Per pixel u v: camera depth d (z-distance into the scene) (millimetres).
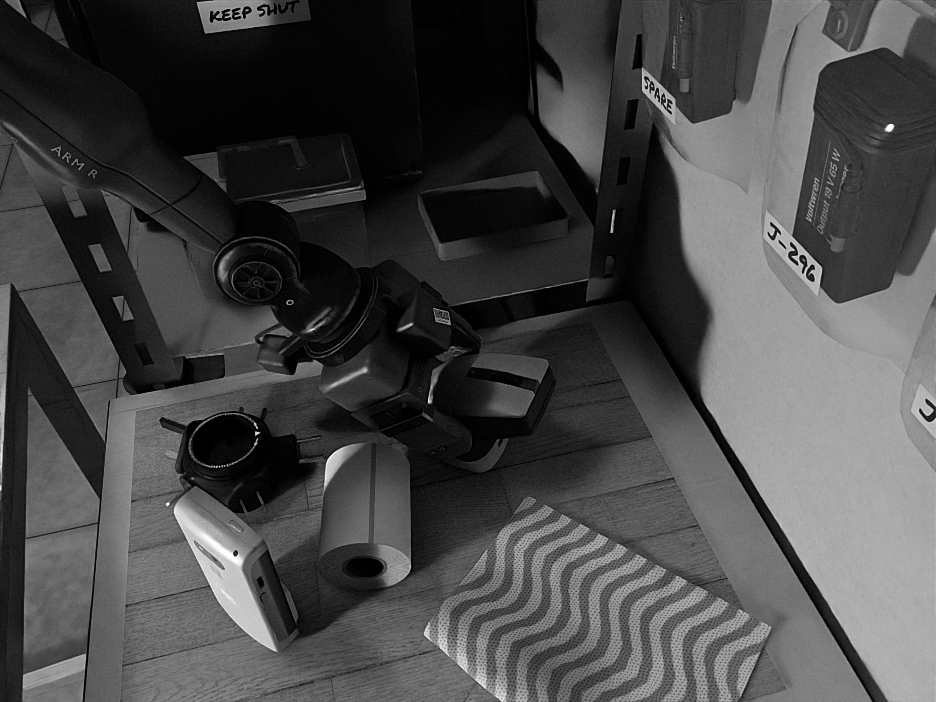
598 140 754
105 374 1860
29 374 775
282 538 558
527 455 603
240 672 492
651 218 670
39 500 1616
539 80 894
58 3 621
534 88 918
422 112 934
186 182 423
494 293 706
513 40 963
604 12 682
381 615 516
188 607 523
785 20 443
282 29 678
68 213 543
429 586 530
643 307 725
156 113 702
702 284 602
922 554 417
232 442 585
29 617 1438
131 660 499
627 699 473
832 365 462
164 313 698
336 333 491
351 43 701
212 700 480
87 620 1431
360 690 482
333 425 629
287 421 633
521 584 527
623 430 618
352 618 515
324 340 497
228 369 1172
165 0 639
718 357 600
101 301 600
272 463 573
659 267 673
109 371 1867
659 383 653
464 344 589
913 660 442
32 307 2033
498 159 859
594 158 773
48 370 780
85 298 2052
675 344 672
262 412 615
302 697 480
